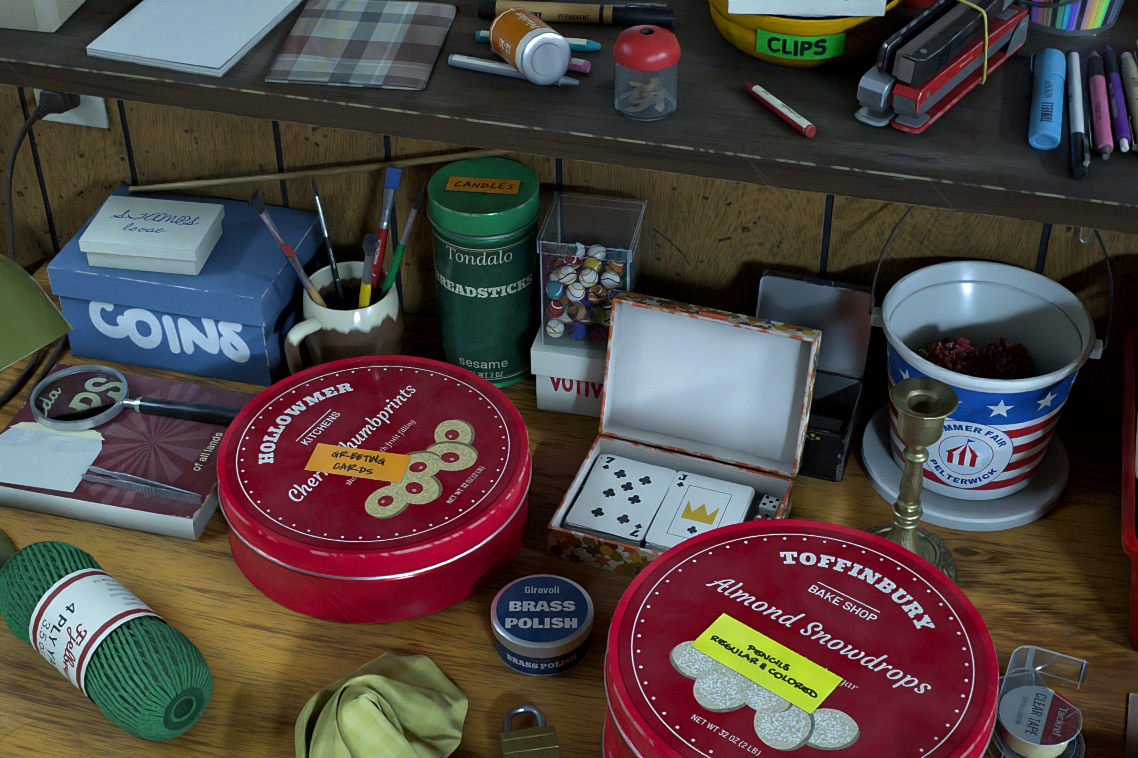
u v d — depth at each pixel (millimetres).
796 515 1380
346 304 1543
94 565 1254
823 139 1056
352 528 1270
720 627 1089
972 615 1096
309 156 1535
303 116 1112
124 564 1343
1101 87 1083
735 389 1381
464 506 1288
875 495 1398
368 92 1109
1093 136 1056
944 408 1220
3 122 1606
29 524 1381
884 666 1062
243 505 1291
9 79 1159
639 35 1054
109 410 1443
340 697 1184
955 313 1424
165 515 1355
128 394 1469
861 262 1448
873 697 1043
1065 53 1142
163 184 1573
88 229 1490
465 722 1214
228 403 1465
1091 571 1327
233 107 1123
